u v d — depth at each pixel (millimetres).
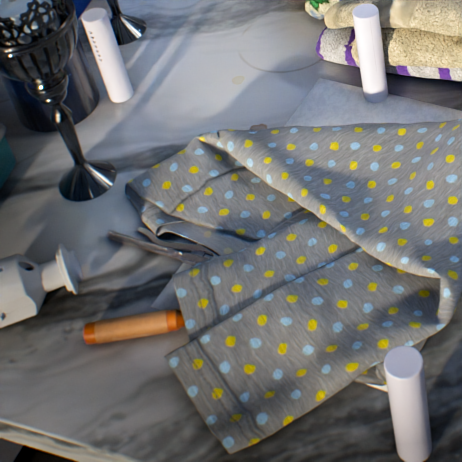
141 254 576
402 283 521
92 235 591
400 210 554
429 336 513
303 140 613
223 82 694
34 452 1288
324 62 701
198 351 504
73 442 485
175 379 507
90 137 662
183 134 655
